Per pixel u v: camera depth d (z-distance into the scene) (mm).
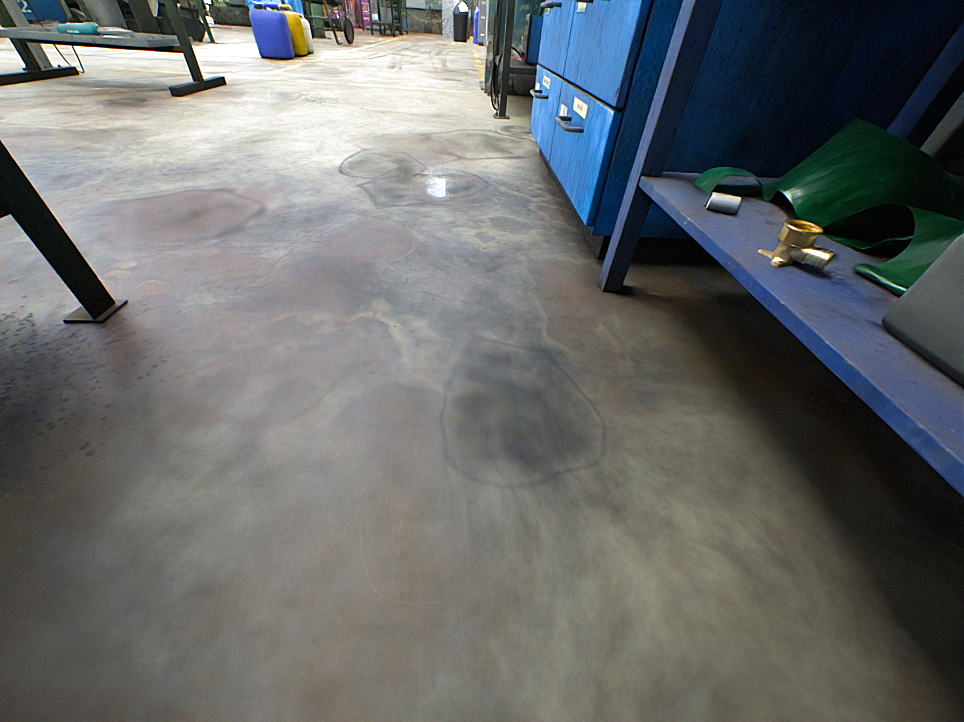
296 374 517
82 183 980
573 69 875
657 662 303
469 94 2564
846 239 437
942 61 522
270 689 278
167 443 425
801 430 495
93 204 888
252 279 688
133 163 1119
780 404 529
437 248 824
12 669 277
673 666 302
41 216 494
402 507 386
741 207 503
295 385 502
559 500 402
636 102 625
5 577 320
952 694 299
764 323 680
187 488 388
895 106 643
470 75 3452
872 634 327
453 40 8481
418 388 511
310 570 338
